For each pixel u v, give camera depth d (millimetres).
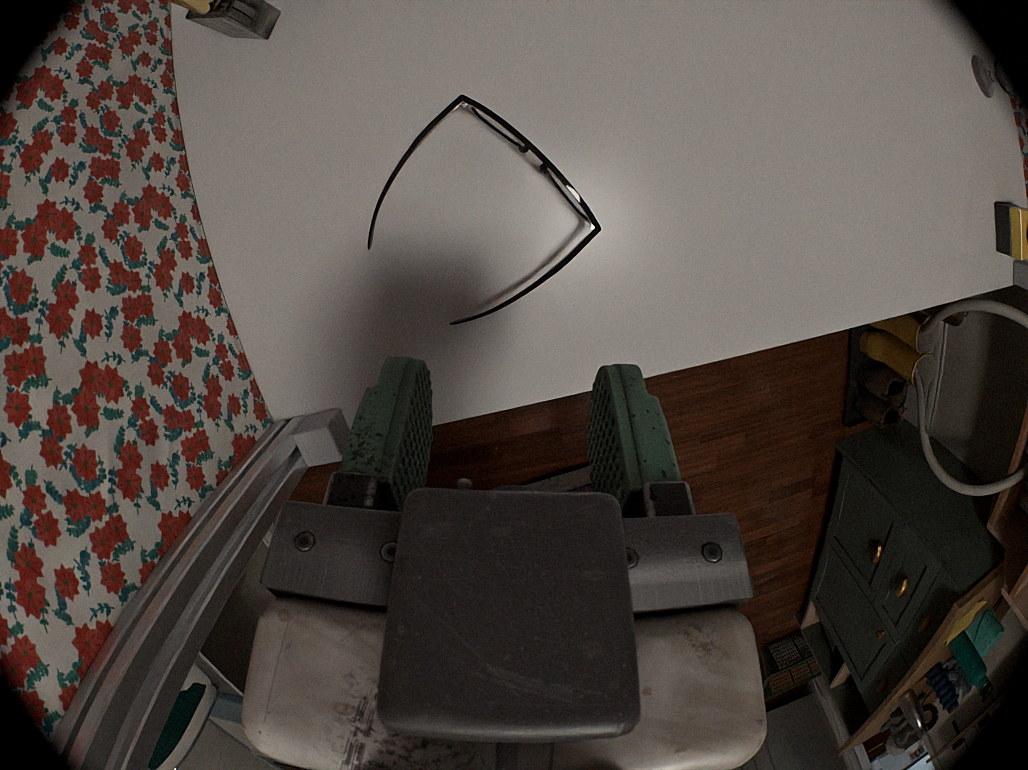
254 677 57
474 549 57
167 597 181
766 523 1524
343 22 260
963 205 292
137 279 242
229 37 252
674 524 83
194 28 241
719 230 331
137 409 231
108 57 167
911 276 334
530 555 56
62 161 152
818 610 1503
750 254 338
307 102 288
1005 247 283
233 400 346
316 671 59
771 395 1306
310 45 266
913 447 1161
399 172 316
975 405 893
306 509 82
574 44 274
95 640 137
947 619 614
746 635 65
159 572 203
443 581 53
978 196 282
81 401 180
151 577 199
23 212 125
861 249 328
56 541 136
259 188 315
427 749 52
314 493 1460
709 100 287
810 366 1264
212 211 320
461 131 304
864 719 1081
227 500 274
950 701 563
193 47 250
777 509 1497
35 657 87
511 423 1343
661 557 78
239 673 962
